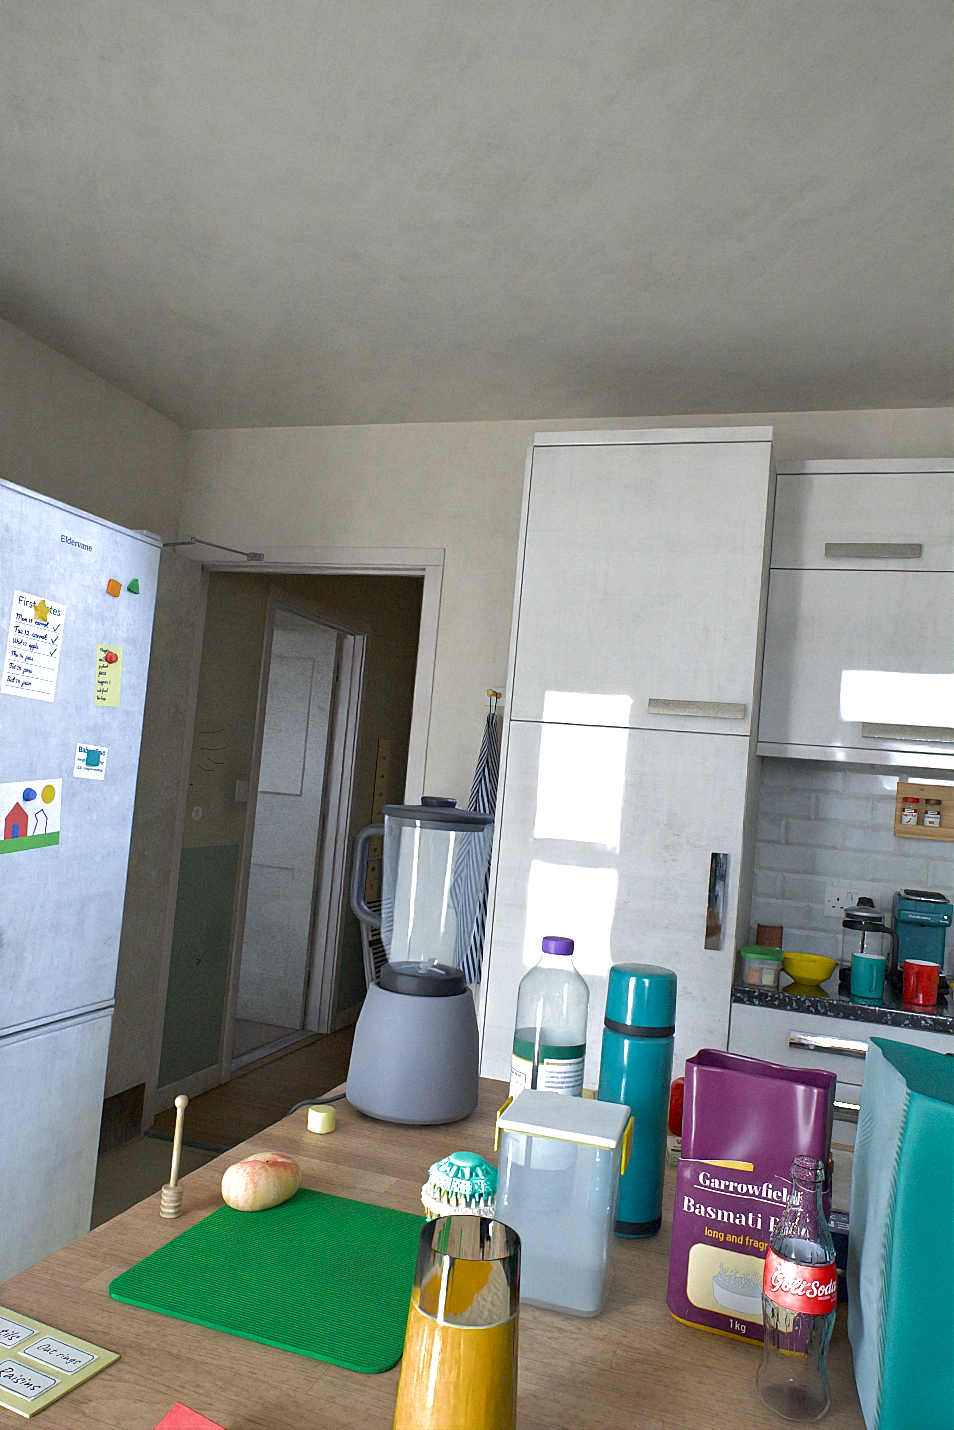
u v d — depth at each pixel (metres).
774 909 2.932
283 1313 0.797
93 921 2.357
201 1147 3.481
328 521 3.490
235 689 4.107
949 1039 2.252
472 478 3.336
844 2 1.474
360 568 3.463
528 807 2.592
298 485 3.537
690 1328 0.835
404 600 5.675
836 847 2.894
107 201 2.190
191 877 3.902
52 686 2.181
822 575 2.661
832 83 1.641
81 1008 2.338
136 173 2.073
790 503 2.701
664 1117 1.005
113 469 3.331
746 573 2.467
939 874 2.804
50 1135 2.268
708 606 2.489
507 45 1.620
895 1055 0.862
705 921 2.434
